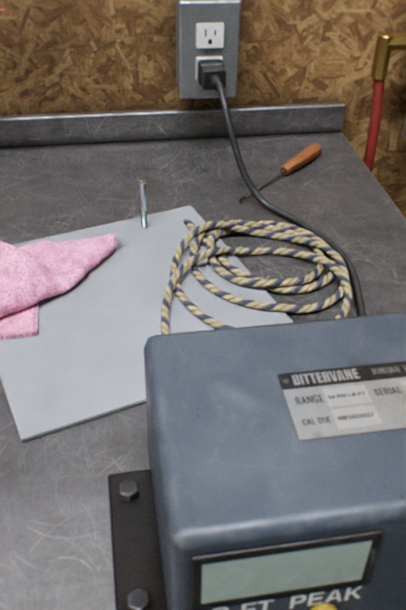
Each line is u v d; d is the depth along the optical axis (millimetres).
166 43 868
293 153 910
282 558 333
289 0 861
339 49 912
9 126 881
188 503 329
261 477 342
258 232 740
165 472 346
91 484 485
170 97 912
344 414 377
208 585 336
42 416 527
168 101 915
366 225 771
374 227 769
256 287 666
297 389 391
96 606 415
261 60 902
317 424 371
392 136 1007
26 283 613
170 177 847
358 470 348
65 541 449
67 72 867
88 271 678
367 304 658
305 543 329
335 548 336
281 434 365
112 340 599
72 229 747
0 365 570
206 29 808
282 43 893
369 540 337
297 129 954
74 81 876
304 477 343
